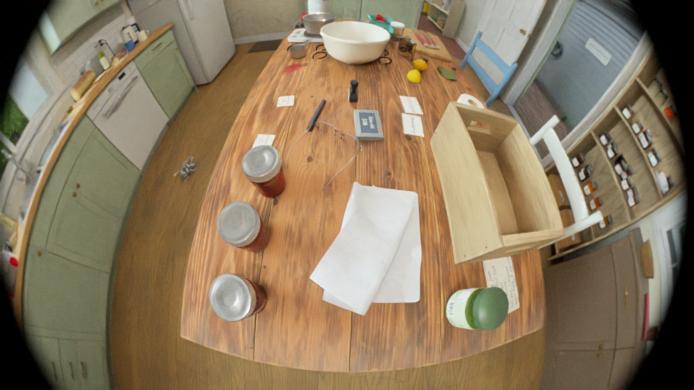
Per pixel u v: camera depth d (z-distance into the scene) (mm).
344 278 353
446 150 435
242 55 2188
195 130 1536
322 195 445
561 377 442
